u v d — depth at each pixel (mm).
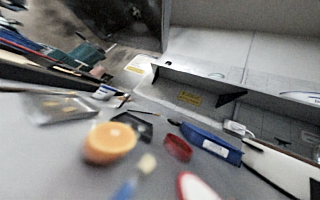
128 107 389
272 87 572
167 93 649
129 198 64
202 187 99
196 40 932
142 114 368
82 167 74
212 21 956
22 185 51
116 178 76
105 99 321
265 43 783
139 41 1007
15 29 427
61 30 814
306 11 645
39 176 58
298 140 427
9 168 56
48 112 122
